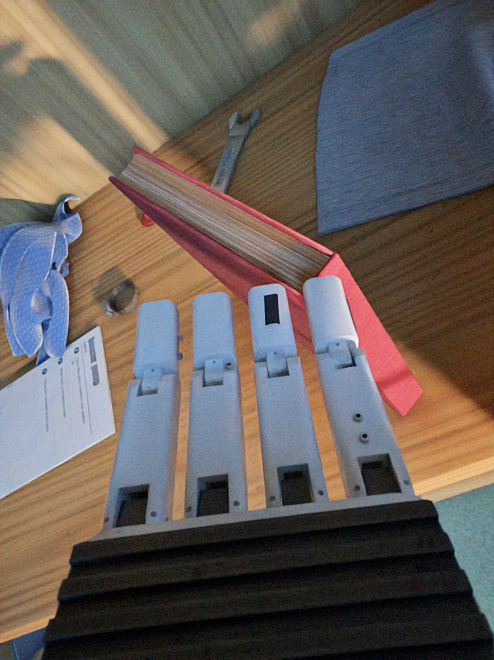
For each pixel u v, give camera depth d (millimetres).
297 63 601
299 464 114
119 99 616
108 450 498
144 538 92
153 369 150
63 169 679
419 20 519
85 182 705
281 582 82
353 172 479
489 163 406
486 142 411
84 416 531
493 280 371
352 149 492
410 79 491
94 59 570
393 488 108
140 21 549
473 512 1053
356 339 147
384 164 464
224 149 595
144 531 98
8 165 655
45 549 486
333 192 482
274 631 76
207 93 636
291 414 126
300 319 263
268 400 131
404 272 411
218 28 574
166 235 594
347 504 96
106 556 90
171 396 139
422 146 450
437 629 71
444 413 350
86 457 509
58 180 692
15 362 644
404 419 362
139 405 136
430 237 412
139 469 119
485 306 366
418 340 381
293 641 73
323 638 73
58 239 661
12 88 576
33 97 590
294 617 77
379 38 539
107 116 630
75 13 528
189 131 660
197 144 639
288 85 593
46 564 478
